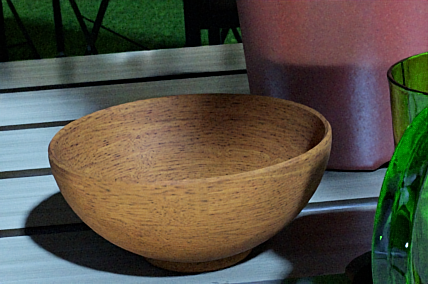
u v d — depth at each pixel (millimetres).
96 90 815
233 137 587
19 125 754
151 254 512
